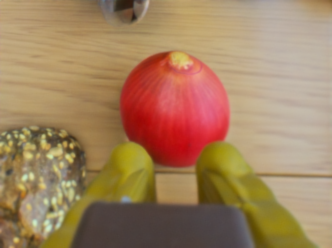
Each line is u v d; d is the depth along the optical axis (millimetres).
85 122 292
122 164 168
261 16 322
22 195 244
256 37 317
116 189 153
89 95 297
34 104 292
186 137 227
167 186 285
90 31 308
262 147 297
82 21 310
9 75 296
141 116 236
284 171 294
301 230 122
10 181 246
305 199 290
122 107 253
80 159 272
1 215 238
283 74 312
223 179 153
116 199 146
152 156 242
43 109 292
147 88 237
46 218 242
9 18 306
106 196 152
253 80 309
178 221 72
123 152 171
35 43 303
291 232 122
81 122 291
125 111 249
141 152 171
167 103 229
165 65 236
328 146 301
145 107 235
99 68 302
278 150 297
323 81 313
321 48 319
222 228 69
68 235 129
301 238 118
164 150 233
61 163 260
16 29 304
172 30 314
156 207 78
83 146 288
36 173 252
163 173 288
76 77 299
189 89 230
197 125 227
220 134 235
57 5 311
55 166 257
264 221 127
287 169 295
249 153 295
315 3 328
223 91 244
